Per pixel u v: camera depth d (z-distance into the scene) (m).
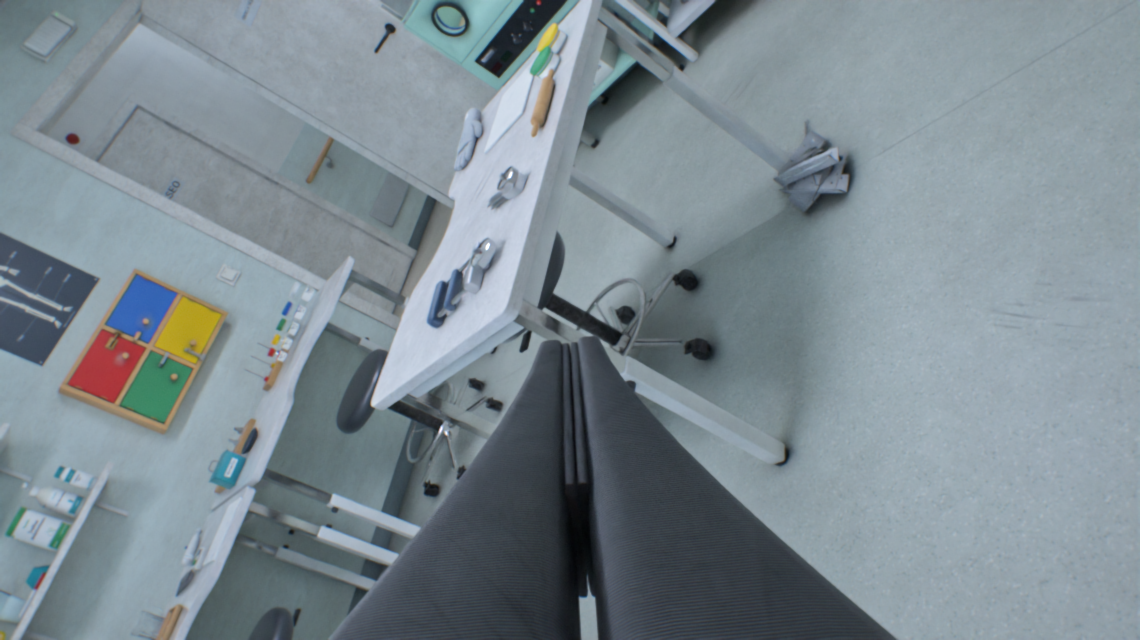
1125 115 1.368
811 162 1.923
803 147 2.065
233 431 3.151
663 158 2.906
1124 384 1.154
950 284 1.517
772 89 2.472
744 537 0.070
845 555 1.421
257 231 4.992
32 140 3.107
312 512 3.213
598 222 3.128
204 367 3.181
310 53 3.627
